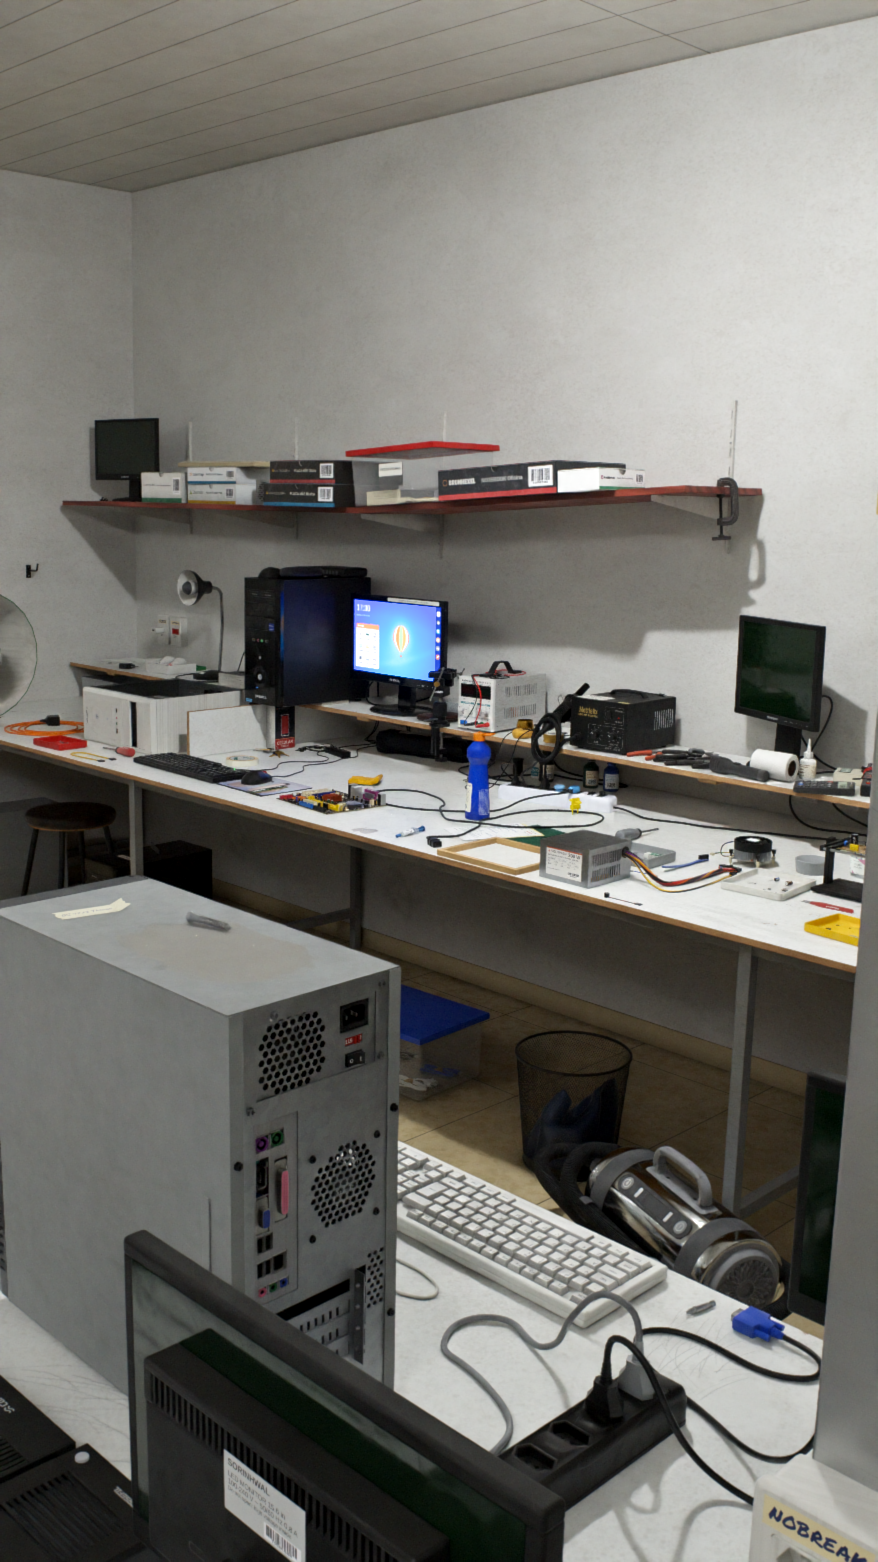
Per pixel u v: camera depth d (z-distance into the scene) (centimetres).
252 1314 86.0
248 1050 110.2
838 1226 64.0
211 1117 111.4
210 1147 112.0
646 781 421.9
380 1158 122.5
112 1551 102.9
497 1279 148.2
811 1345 138.4
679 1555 109.8
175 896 140.0
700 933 295.9
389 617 455.8
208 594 563.8
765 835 364.4
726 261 381.7
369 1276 123.8
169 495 525.0
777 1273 270.8
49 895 139.4
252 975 117.4
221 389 542.8
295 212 501.3
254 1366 85.4
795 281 368.0
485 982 478.6
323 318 497.5
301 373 509.1
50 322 553.4
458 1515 73.6
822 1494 63.9
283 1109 113.7
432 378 463.9
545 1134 341.8
